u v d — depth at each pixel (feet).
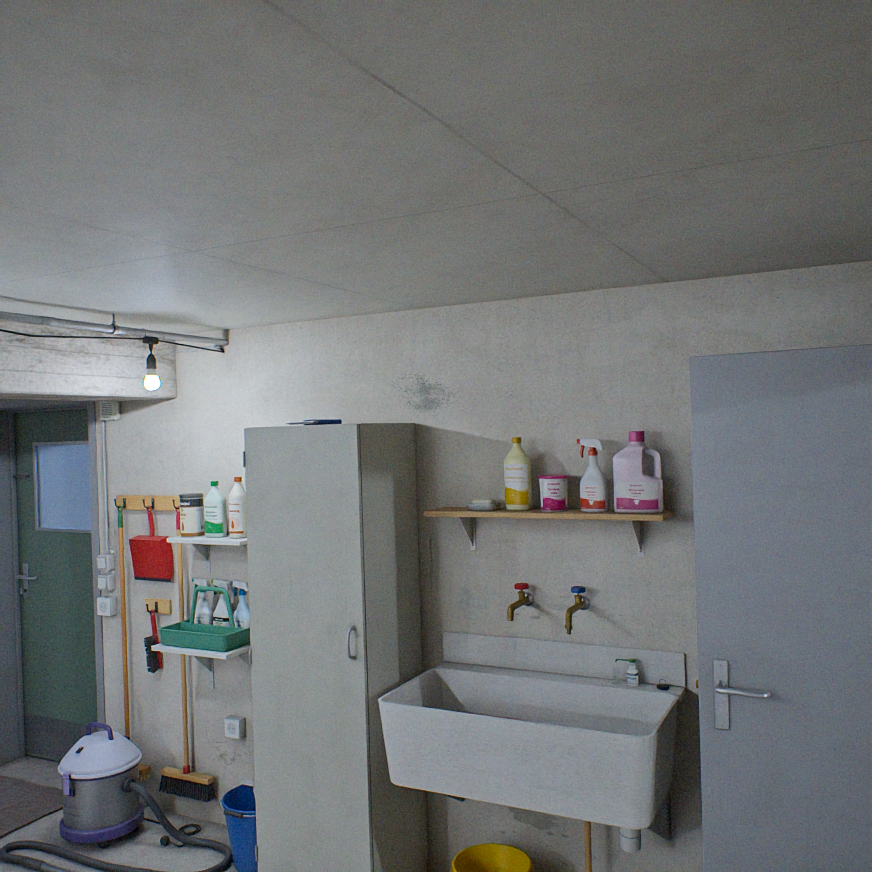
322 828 10.218
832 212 6.663
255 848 10.662
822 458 7.470
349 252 7.584
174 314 10.985
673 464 9.696
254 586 10.623
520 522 10.566
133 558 13.330
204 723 13.001
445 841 11.134
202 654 11.654
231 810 11.251
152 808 12.135
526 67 3.828
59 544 15.406
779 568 7.661
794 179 5.724
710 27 3.496
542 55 3.710
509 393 10.600
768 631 7.718
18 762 15.638
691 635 9.640
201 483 12.937
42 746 15.715
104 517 13.905
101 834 12.063
